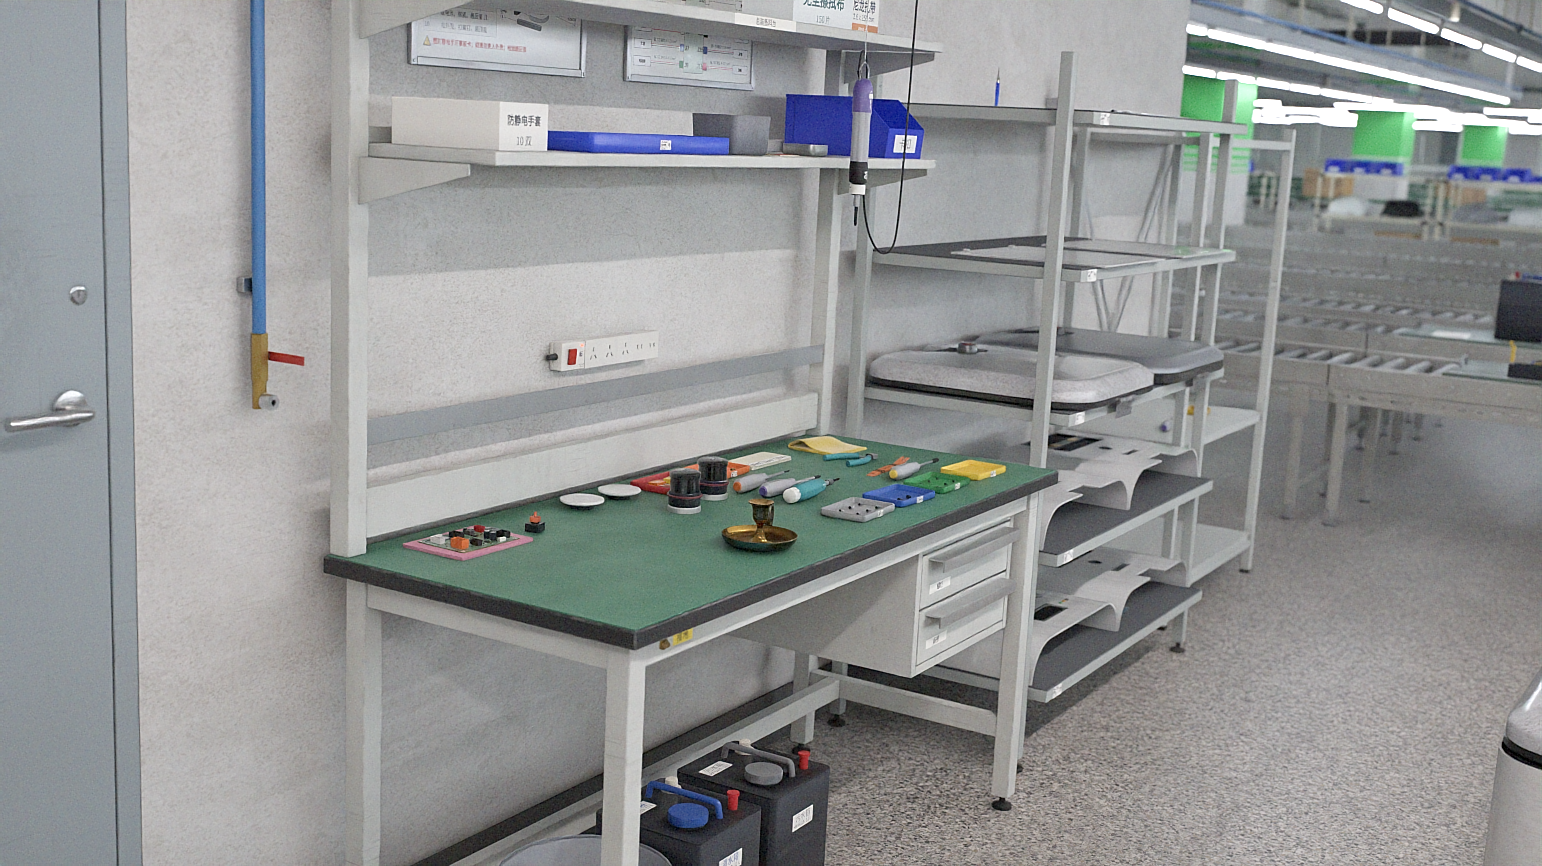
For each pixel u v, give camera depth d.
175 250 2.364
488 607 2.445
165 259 2.352
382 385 2.745
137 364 2.336
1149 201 5.716
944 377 3.906
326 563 2.612
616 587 2.514
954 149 4.402
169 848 2.501
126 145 2.273
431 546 2.672
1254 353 6.860
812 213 3.832
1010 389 3.822
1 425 2.172
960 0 4.315
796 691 3.908
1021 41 4.664
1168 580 4.836
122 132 2.265
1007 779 3.648
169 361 2.382
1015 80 4.666
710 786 3.053
